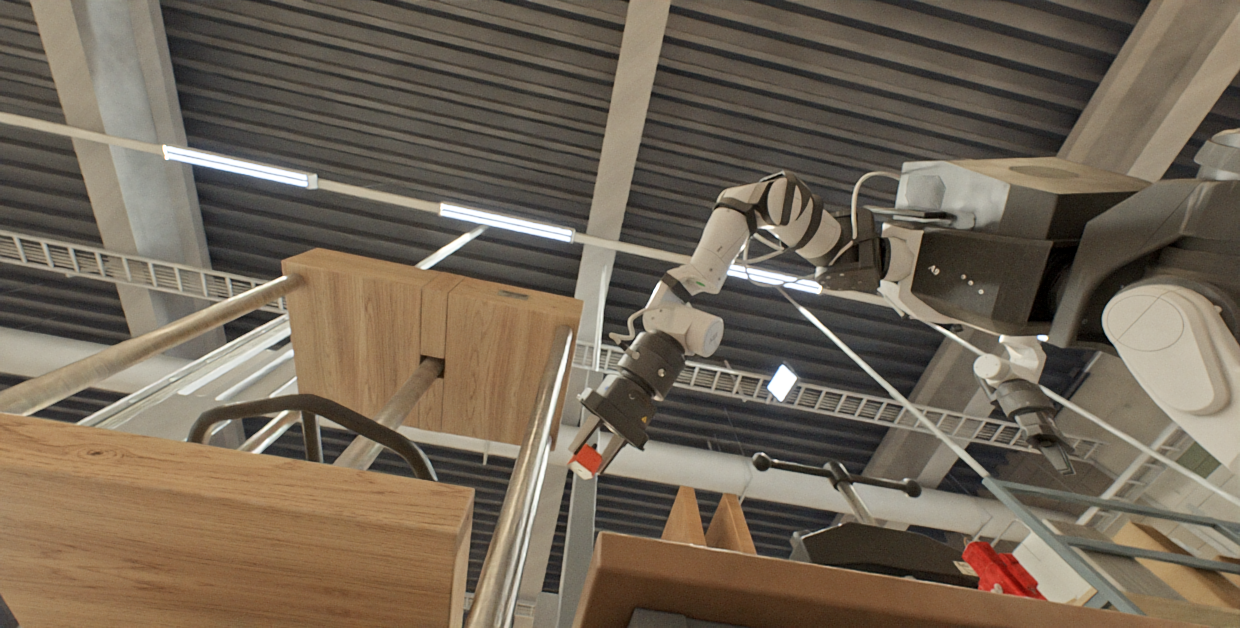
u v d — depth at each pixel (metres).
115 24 3.494
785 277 3.731
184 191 4.251
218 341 4.992
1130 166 3.519
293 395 0.616
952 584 0.912
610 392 0.548
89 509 0.465
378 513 0.477
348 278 1.038
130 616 0.546
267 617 0.544
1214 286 0.404
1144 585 1.524
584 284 3.998
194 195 4.349
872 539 0.948
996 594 0.358
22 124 3.356
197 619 0.547
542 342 1.107
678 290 0.645
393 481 0.520
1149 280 0.452
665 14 3.106
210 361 2.936
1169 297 0.420
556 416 1.207
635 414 0.558
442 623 0.545
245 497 0.461
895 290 0.769
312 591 0.520
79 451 0.470
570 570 1.089
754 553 0.423
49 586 0.522
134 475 0.458
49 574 0.512
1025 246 0.565
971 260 0.633
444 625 0.546
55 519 0.472
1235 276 0.397
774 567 0.337
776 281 3.745
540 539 5.480
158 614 0.544
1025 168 0.640
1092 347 0.532
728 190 0.673
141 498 0.457
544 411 0.740
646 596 0.317
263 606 0.534
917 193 0.757
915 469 5.017
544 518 5.318
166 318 4.311
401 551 0.488
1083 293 0.518
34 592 0.528
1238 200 0.391
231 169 3.399
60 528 0.478
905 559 0.915
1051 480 5.234
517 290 1.164
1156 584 1.538
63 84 3.344
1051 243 0.542
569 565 1.101
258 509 0.462
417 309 1.071
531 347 1.113
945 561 0.934
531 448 0.647
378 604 0.530
